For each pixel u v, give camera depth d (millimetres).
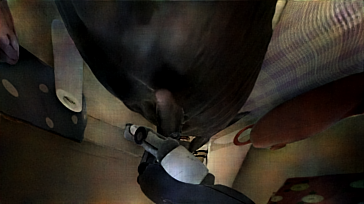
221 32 100
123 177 416
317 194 382
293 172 466
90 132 334
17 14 171
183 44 100
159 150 93
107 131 347
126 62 110
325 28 150
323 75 189
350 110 189
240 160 587
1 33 114
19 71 200
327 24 148
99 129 339
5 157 304
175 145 87
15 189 326
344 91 182
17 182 323
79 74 184
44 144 320
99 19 96
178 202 89
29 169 324
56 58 168
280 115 210
